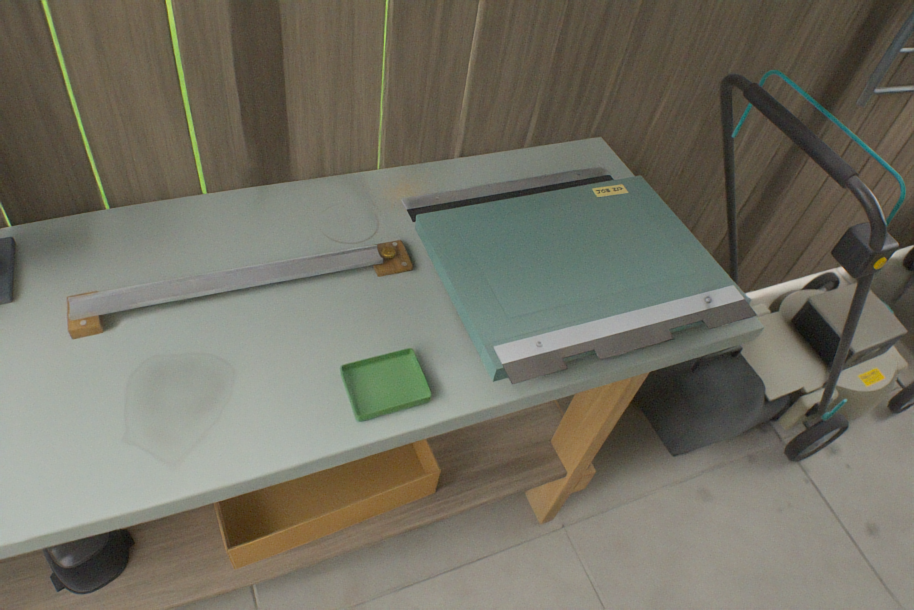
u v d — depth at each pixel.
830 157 0.916
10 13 0.710
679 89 1.251
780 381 1.669
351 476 1.279
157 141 0.916
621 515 1.590
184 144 0.937
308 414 0.776
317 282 0.917
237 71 0.884
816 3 1.207
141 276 0.883
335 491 1.255
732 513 1.630
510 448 1.369
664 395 1.611
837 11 1.246
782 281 2.156
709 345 0.940
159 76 0.846
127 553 1.122
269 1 0.828
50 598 1.055
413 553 1.465
